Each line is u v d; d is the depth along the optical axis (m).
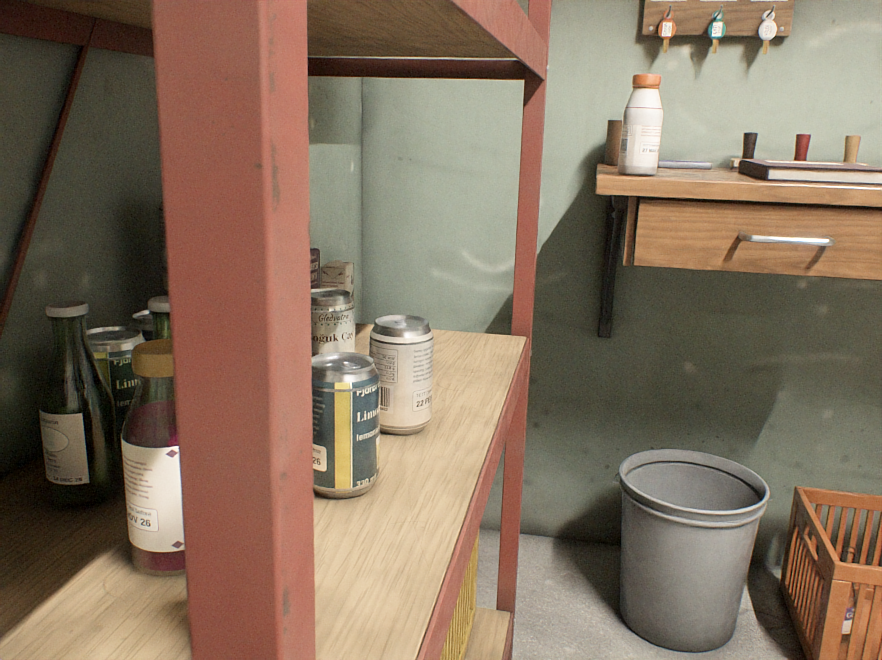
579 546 1.789
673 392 1.684
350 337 0.914
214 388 0.210
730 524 1.344
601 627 1.502
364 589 0.538
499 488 1.820
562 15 1.545
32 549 0.575
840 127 1.496
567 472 1.777
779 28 1.456
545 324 1.704
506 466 1.249
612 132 1.489
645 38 1.525
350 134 1.604
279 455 0.214
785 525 1.707
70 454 0.619
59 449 0.618
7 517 0.619
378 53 1.079
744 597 1.612
